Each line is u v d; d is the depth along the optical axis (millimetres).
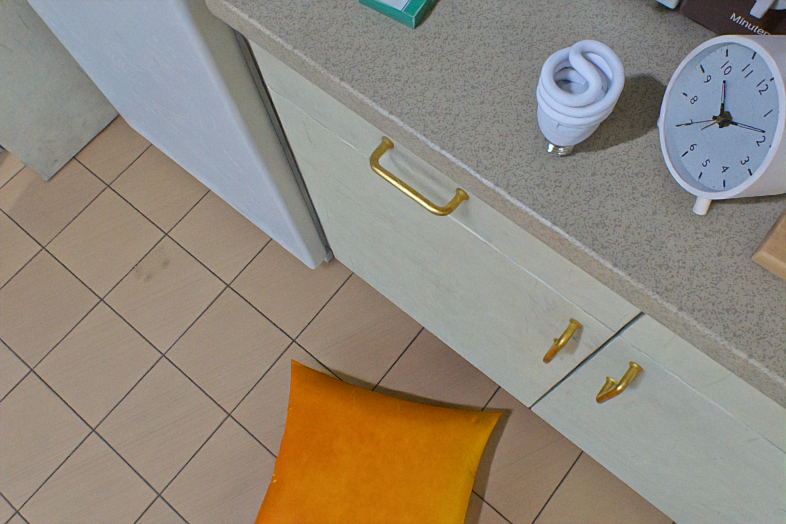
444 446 1183
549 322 768
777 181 431
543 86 435
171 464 1335
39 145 1486
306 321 1422
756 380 476
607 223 501
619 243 495
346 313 1423
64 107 1477
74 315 1456
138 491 1320
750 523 859
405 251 949
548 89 430
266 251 1484
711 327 469
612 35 559
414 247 901
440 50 564
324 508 1144
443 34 569
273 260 1475
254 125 864
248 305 1442
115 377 1403
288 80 721
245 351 1406
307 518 1142
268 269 1468
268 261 1475
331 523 1135
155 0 662
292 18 584
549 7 573
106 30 914
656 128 526
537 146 527
